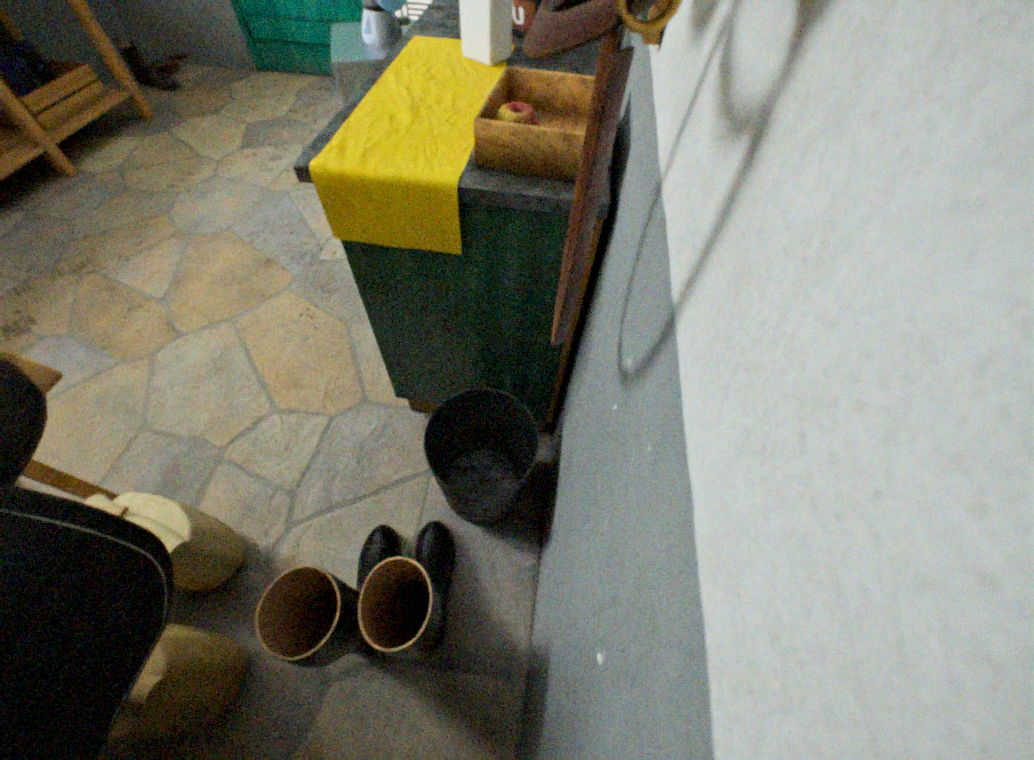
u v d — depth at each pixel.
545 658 0.685
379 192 0.660
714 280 0.226
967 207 0.092
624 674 0.278
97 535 0.479
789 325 0.152
